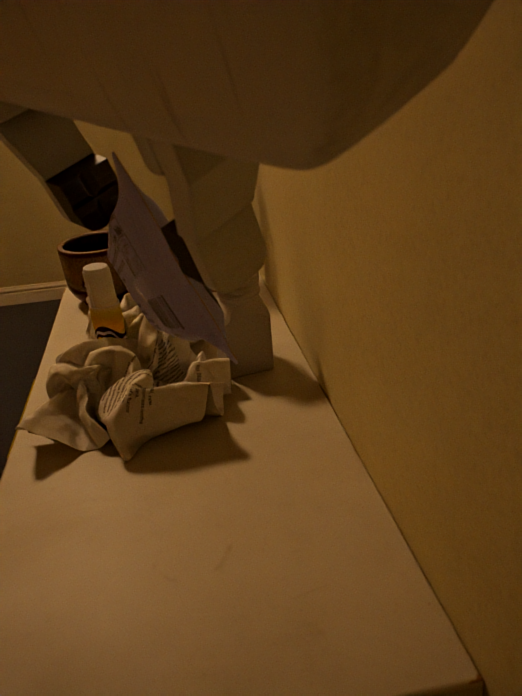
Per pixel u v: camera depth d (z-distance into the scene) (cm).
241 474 40.8
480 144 20.6
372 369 35.8
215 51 6.5
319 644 29.5
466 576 27.6
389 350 32.3
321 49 5.6
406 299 28.8
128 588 33.3
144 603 32.3
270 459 42.0
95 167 17.6
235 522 36.8
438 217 24.3
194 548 35.3
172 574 33.8
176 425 44.0
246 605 31.6
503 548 23.6
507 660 25.3
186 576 33.6
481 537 25.3
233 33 6.1
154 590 33.0
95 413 47.6
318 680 28.0
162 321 19.9
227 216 12.7
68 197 17.4
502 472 22.6
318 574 33.0
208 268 13.1
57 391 47.6
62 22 8.6
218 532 36.2
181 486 40.2
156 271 15.7
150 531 36.8
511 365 20.7
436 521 29.9
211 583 33.0
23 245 293.5
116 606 32.3
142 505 38.9
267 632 30.2
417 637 29.5
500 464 22.6
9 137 17.3
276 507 37.7
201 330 16.0
